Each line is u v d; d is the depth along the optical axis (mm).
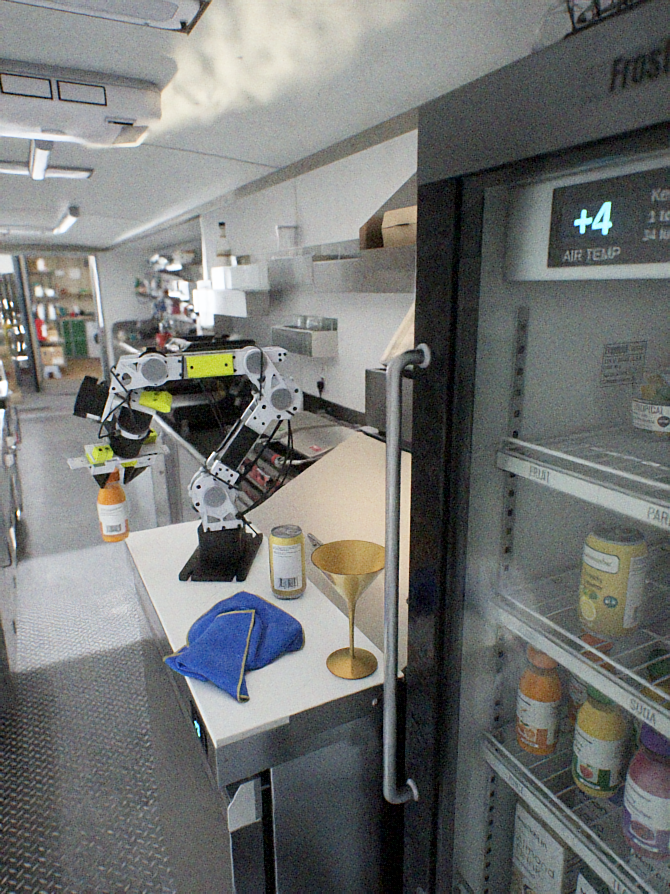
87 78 1523
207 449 2450
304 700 818
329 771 850
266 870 851
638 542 658
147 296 7403
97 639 2760
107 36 1320
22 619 2939
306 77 1520
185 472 2916
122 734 2176
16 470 3920
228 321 3333
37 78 1475
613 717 728
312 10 1176
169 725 1188
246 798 796
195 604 1068
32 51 1404
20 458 5707
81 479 5058
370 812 906
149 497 4603
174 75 1548
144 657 1428
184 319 6674
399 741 899
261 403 1156
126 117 1600
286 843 844
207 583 1143
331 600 1080
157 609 1057
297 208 2420
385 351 1972
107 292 7625
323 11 1178
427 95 1578
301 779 830
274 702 815
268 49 1365
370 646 937
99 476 1167
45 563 3528
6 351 8570
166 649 1011
